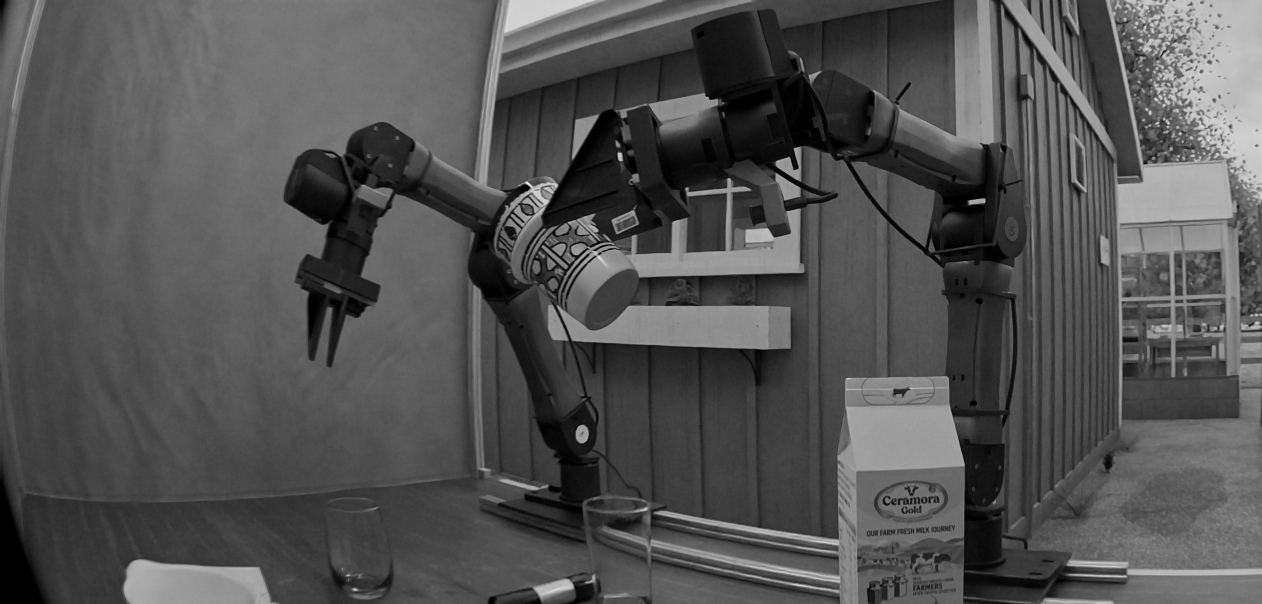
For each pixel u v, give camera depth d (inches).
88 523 16.12
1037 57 157.60
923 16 119.84
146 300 25.57
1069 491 169.84
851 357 119.08
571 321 134.00
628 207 25.93
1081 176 194.59
